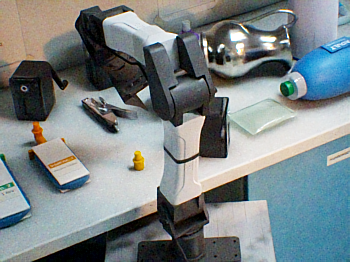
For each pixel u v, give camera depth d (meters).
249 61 1.894
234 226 1.610
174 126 1.319
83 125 1.831
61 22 1.992
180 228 1.497
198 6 2.177
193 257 1.514
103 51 1.520
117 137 1.782
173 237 1.478
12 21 1.923
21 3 1.914
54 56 2.028
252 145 1.726
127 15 1.442
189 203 1.475
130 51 1.396
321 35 1.963
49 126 1.837
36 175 1.682
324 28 1.955
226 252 1.534
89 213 1.568
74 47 2.045
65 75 2.030
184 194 1.443
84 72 2.037
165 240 1.573
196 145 1.383
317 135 1.748
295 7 1.944
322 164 1.835
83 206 1.587
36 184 1.656
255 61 1.906
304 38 1.972
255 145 1.725
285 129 1.769
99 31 1.466
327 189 1.887
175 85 1.296
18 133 1.820
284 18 2.222
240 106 1.858
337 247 2.018
